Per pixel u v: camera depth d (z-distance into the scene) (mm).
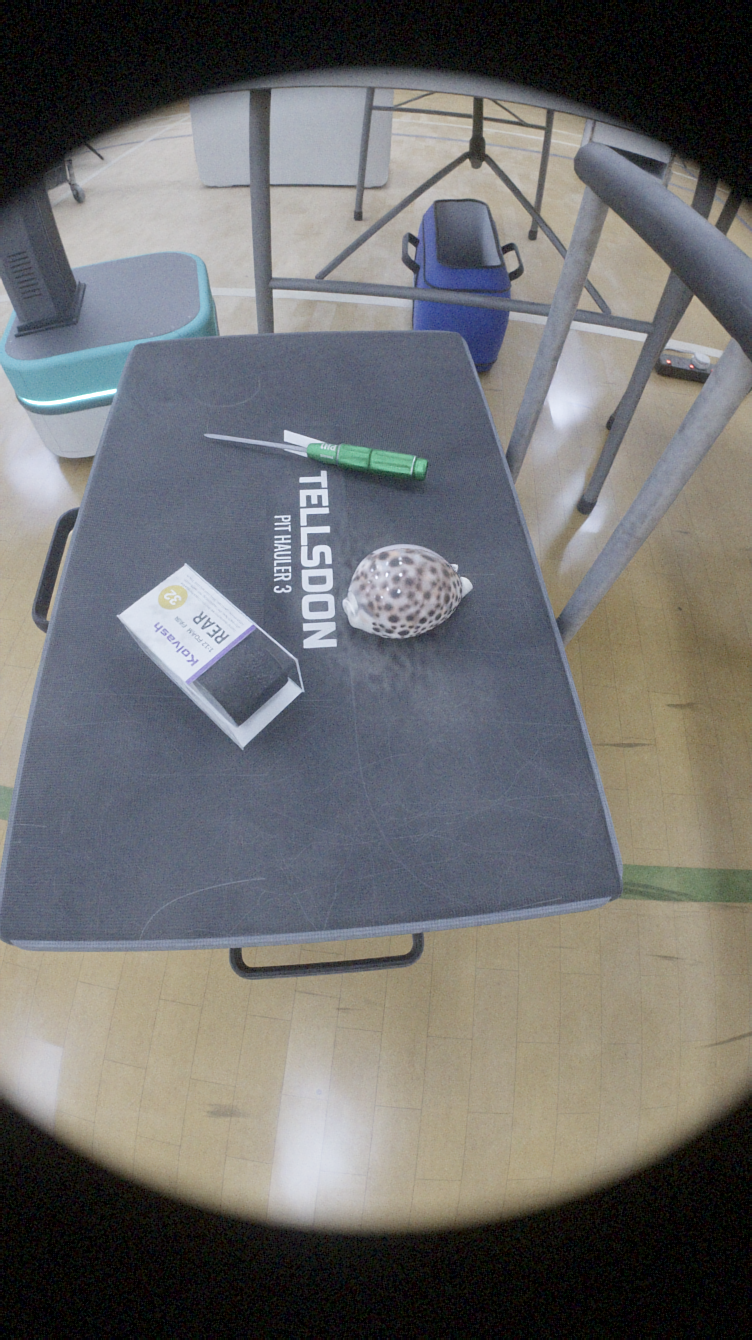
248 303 1422
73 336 885
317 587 340
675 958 667
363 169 1594
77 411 945
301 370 456
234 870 256
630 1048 611
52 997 612
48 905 242
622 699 859
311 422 420
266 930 244
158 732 289
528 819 274
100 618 323
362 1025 622
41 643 865
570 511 1062
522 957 667
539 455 1142
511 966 662
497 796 279
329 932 246
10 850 254
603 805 281
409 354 474
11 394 1202
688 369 1310
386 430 419
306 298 1441
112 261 1043
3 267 775
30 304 853
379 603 292
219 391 437
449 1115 573
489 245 1232
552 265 1642
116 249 1620
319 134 1746
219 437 399
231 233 1676
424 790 279
